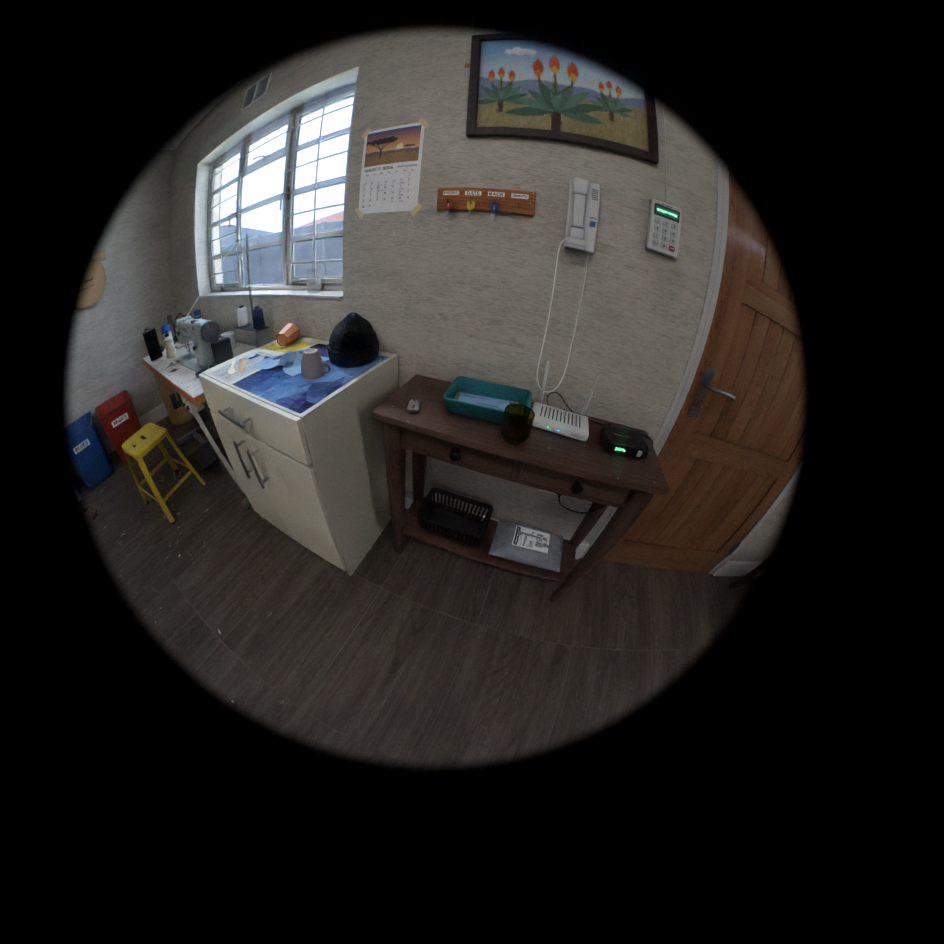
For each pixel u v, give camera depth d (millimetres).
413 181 726
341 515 891
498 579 1075
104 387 1178
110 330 1146
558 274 710
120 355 1295
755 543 664
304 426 642
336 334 863
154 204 1114
